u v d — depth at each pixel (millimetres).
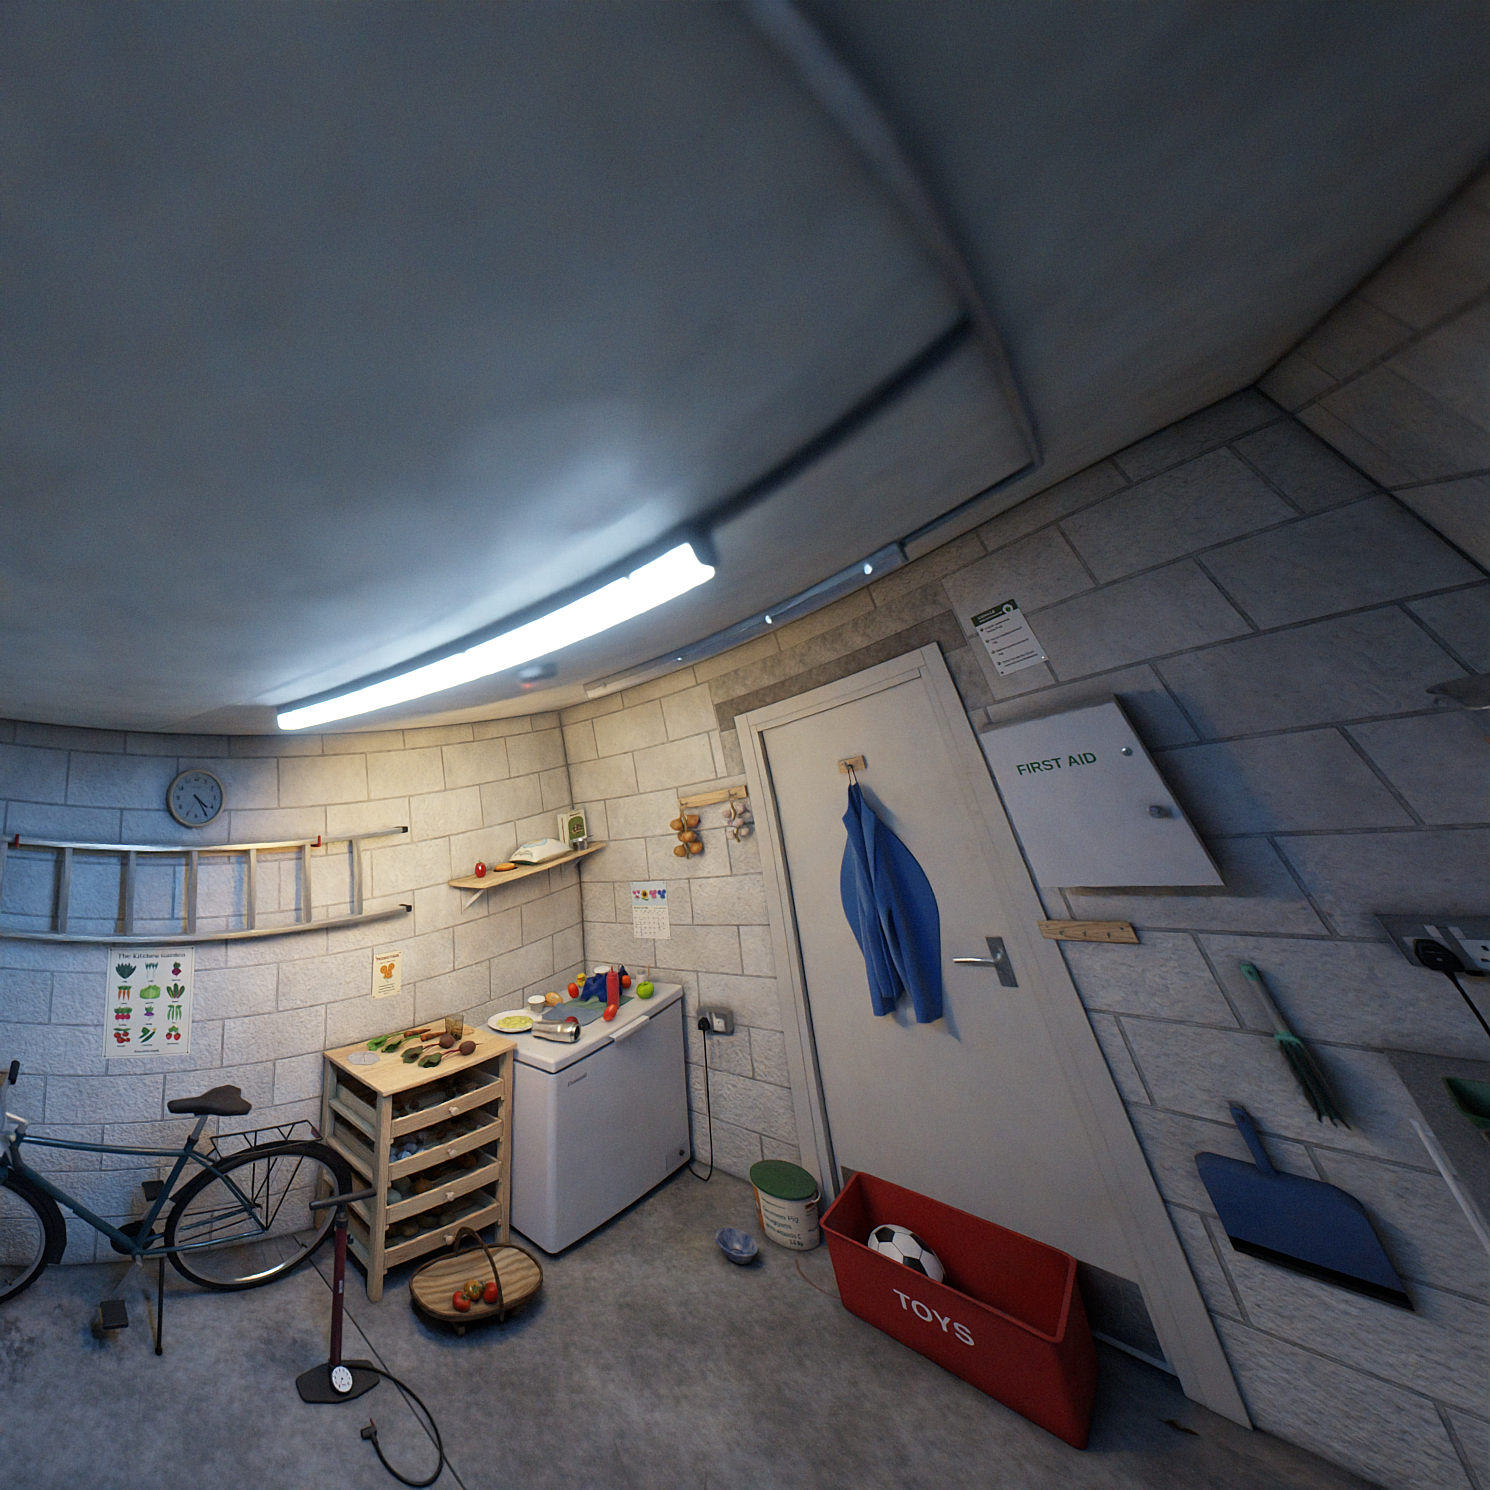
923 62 89
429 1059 1103
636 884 1524
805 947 709
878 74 104
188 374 315
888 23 88
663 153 173
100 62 180
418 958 1615
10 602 682
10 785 1892
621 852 1689
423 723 2119
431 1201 693
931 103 99
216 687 1135
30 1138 880
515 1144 804
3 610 715
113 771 2000
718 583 684
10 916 1584
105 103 193
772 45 119
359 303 265
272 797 2026
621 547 516
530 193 203
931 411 274
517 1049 1069
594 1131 706
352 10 157
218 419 347
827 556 646
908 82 99
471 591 613
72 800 1902
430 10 152
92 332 292
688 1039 875
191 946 1608
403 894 1801
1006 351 169
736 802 1254
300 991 1518
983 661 541
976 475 388
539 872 1868
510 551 512
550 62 157
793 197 167
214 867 1819
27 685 1244
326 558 522
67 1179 926
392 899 1786
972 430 290
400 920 1726
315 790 2064
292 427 350
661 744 1737
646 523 465
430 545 496
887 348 225
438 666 847
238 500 431
